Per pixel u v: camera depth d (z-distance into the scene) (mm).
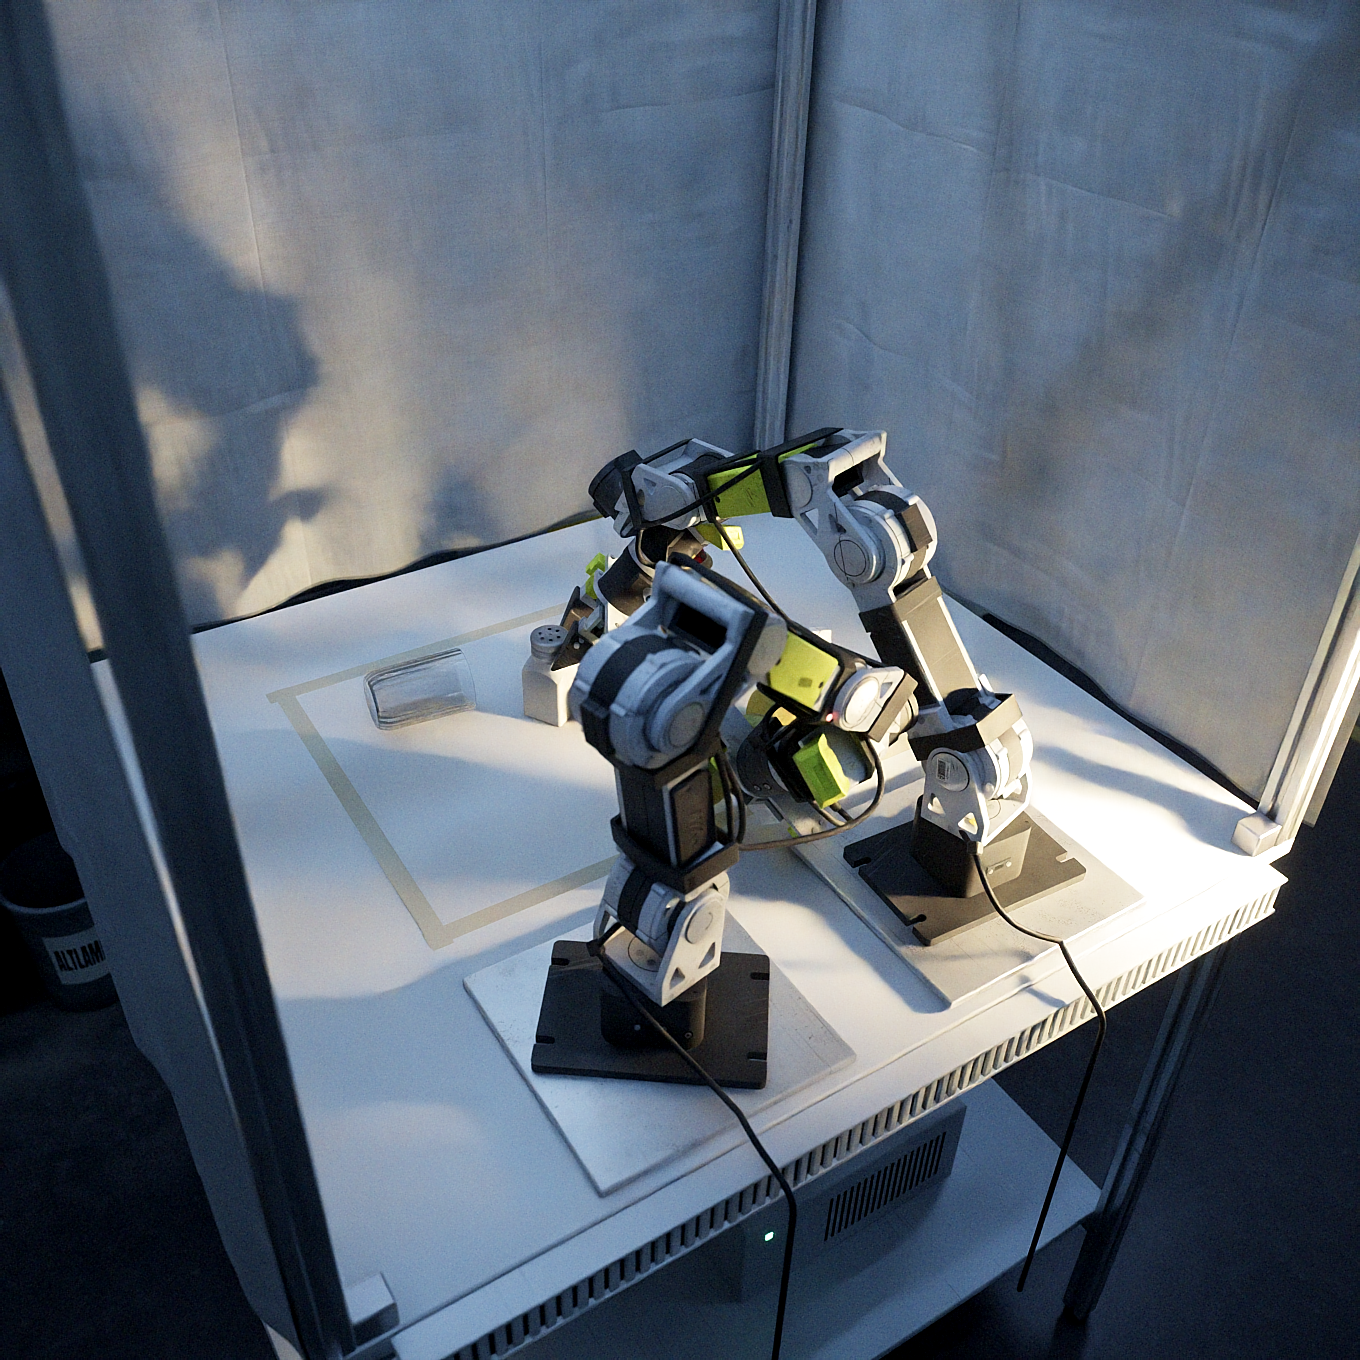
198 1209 1889
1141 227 1236
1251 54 1098
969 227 1413
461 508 1630
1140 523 1344
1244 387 1184
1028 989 1120
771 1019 1074
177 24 1198
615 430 1694
